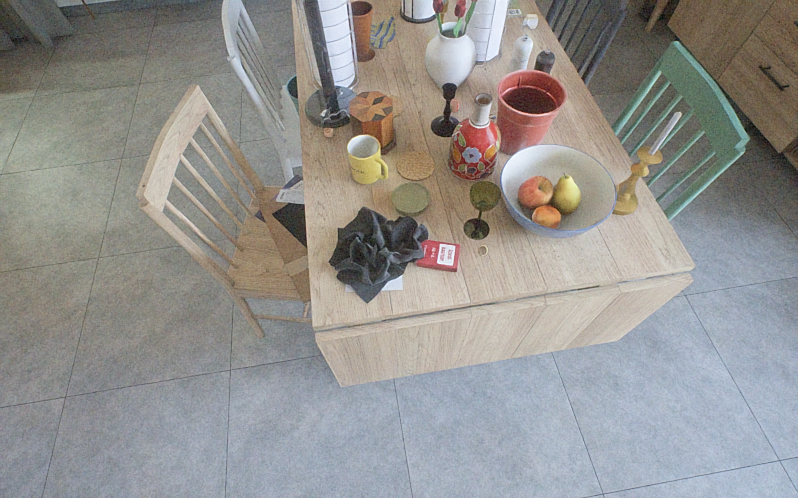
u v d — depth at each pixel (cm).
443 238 99.0
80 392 157.3
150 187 94.5
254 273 129.3
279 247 133.4
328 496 137.5
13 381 160.2
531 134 103.4
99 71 257.6
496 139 98.9
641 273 92.7
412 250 92.4
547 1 282.7
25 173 215.6
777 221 187.3
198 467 143.1
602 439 143.9
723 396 149.9
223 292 177.1
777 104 190.1
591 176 98.7
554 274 93.2
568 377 154.9
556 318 101.6
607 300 96.5
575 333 115.0
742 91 205.9
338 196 106.4
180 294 177.2
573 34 152.6
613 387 152.6
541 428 146.3
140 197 92.5
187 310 173.3
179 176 211.4
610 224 99.6
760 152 208.4
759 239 182.8
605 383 153.4
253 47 151.7
